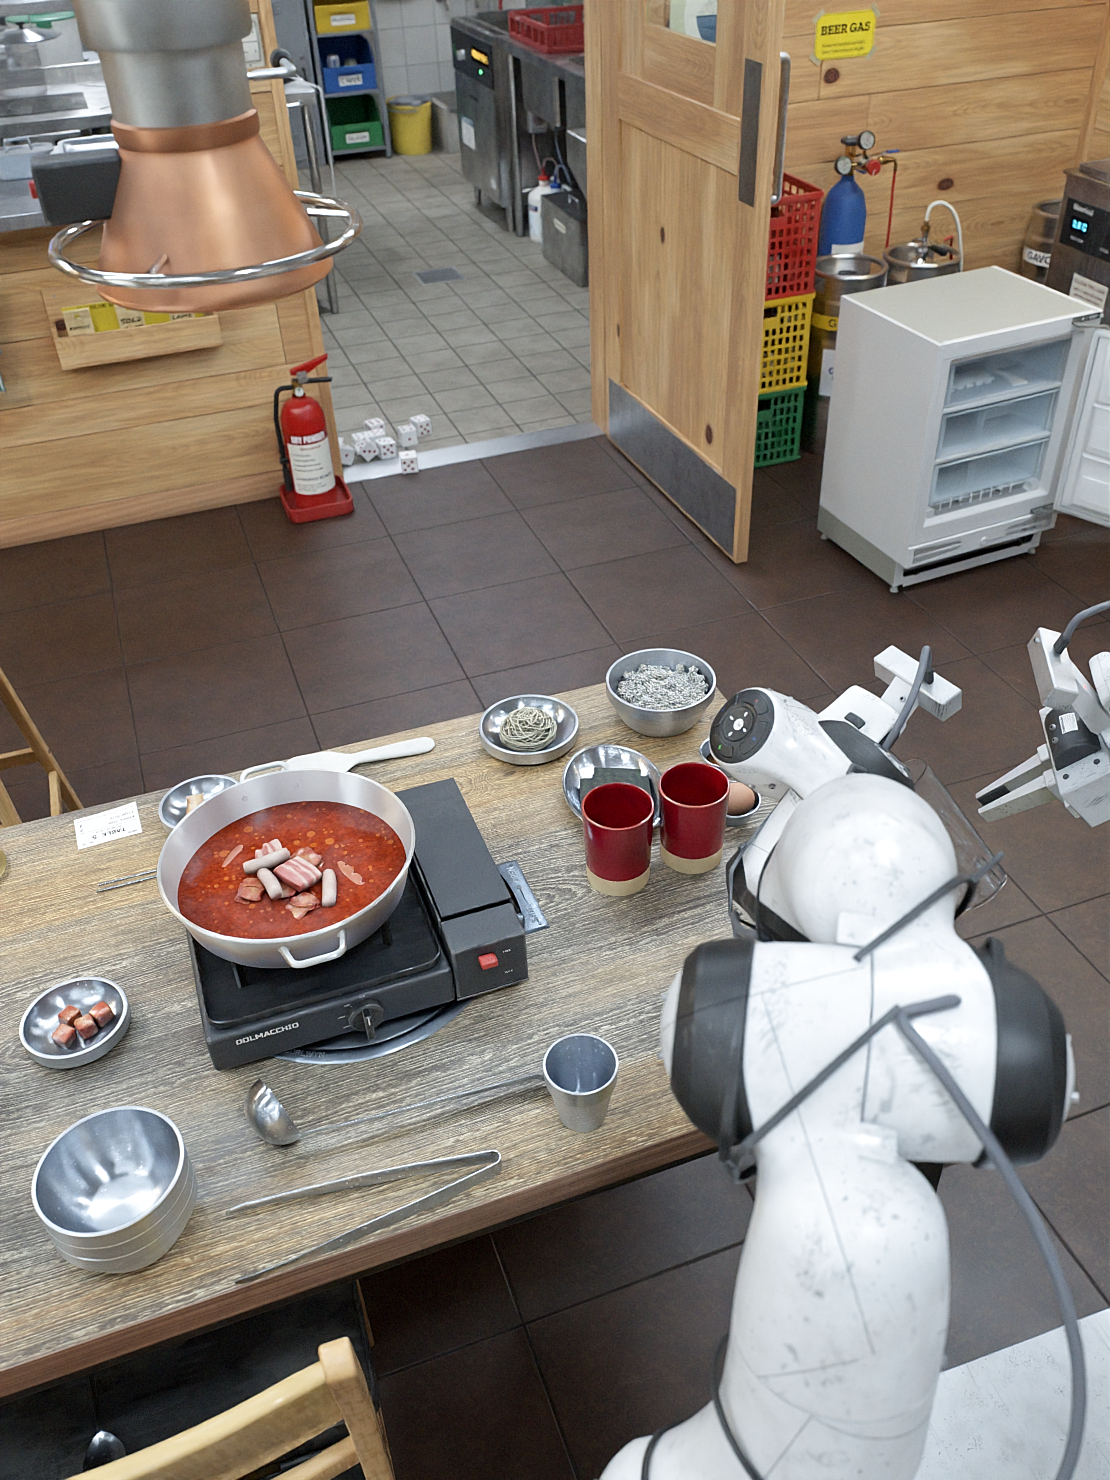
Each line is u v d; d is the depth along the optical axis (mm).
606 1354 1764
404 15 7367
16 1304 1097
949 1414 1128
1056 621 3207
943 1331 626
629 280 3688
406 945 1330
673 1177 1982
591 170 3765
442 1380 1743
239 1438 912
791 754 1029
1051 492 3327
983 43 3874
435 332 5033
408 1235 1145
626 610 3321
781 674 3063
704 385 3396
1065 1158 1984
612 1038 1305
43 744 2539
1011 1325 1777
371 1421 1080
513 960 1329
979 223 4237
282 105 3288
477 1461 1658
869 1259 591
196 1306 1094
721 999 659
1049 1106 628
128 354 3453
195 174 867
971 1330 1773
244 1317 1149
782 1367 621
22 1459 1281
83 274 867
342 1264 1135
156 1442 1290
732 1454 674
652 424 3769
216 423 3724
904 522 3204
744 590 3381
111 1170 1146
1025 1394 1139
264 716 3000
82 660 3221
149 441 3686
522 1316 1812
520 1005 1344
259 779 1406
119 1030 1310
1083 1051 2146
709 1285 1839
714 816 1440
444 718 2968
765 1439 646
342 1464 1155
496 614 3328
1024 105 4043
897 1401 615
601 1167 1192
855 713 1159
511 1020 1328
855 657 3110
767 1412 639
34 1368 1065
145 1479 882
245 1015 1262
